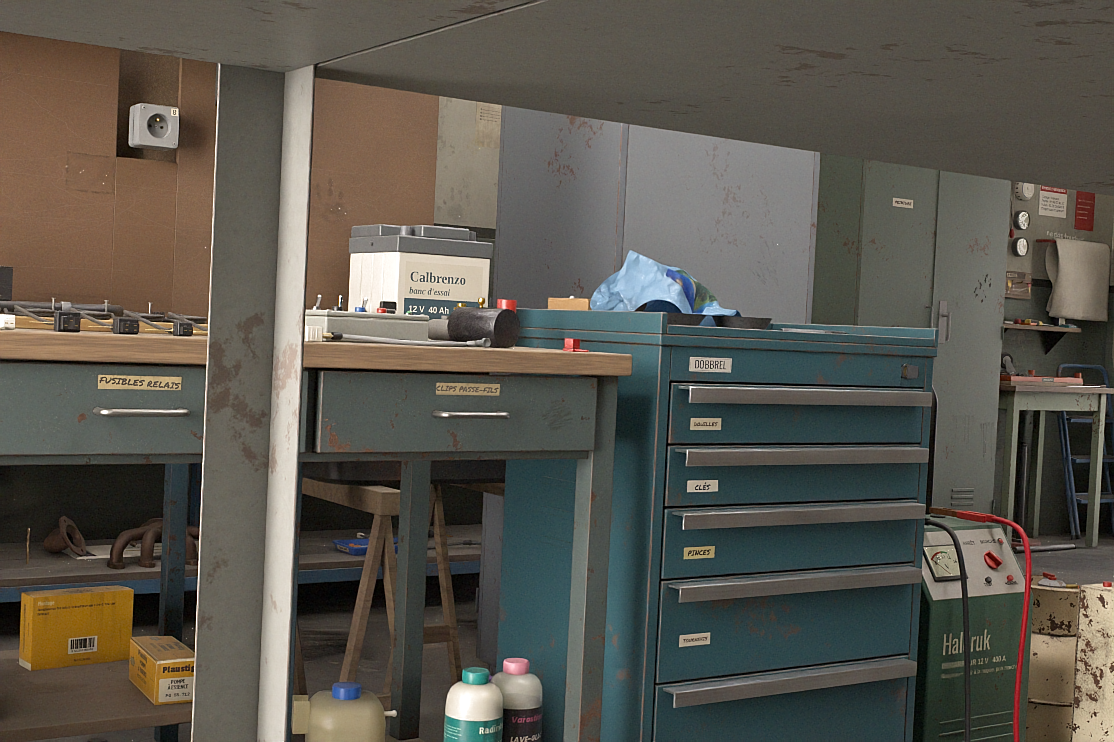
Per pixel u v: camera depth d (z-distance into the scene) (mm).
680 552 2272
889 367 2512
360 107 2548
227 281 768
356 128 2546
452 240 2405
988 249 6356
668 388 2245
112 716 2479
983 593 2833
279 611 769
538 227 3383
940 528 2877
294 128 767
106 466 4704
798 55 662
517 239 3456
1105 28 578
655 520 2244
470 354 1986
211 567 771
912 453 2509
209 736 775
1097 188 1133
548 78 755
